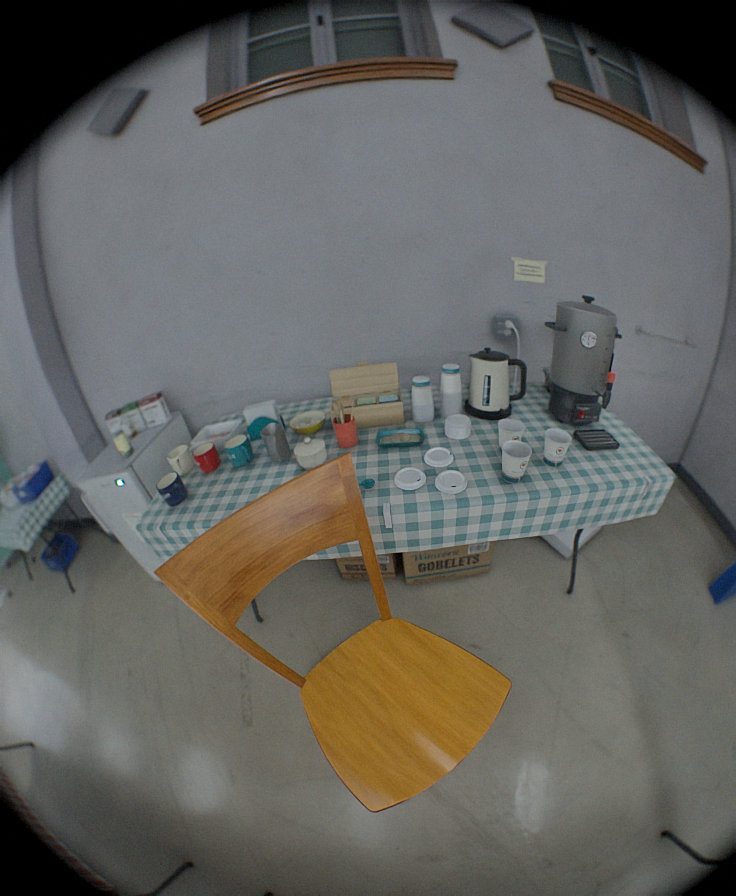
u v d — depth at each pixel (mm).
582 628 1073
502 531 792
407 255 971
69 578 1432
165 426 1150
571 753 678
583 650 995
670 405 1378
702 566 1105
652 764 503
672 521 1403
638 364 1229
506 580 1338
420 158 678
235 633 492
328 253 949
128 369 1137
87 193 401
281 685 1029
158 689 939
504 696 588
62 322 829
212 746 776
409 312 1135
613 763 583
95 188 407
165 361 1156
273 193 739
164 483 825
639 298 986
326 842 510
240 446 901
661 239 735
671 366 1205
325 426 1093
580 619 1108
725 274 710
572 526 799
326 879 374
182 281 920
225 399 1338
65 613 1179
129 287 859
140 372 1164
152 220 675
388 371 1043
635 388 1327
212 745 780
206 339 1125
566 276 984
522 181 712
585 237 841
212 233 806
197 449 939
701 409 1361
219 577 484
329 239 909
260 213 791
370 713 603
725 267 679
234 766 724
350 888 347
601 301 1037
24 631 948
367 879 384
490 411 1005
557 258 934
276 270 972
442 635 1172
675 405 1374
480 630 1165
